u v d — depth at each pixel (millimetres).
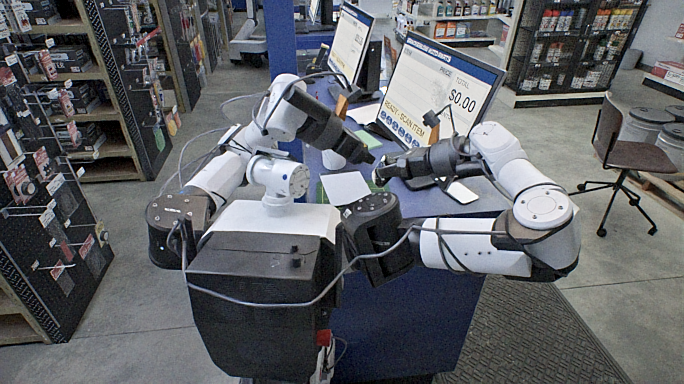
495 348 1814
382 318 1335
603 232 2468
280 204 707
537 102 4359
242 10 10277
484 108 922
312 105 681
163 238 704
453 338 1466
